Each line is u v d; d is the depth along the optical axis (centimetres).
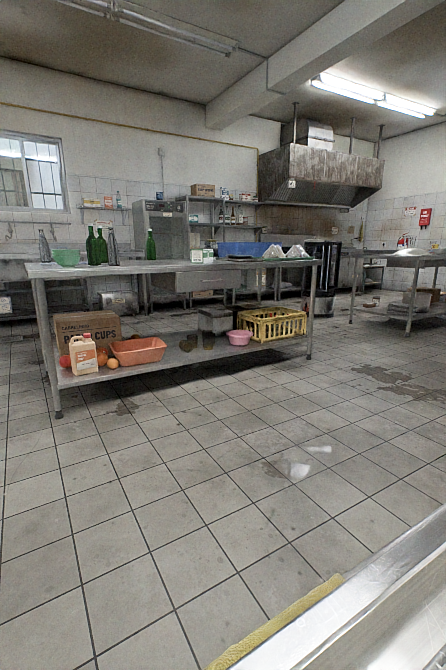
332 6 297.2
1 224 408.0
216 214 547.6
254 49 359.1
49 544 110.2
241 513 121.9
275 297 571.7
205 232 544.9
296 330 287.9
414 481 138.4
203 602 92.2
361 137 655.0
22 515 122.0
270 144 569.3
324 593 37.0
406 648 26.1
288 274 653.7
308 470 144.8
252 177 566.0
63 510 124.0
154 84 435.2
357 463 149.4
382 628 26.7
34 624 87.6
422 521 46.9
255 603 91.9
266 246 284.8
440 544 34.9
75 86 415.1
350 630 25.2
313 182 590.2
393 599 27.6
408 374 250.6
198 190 487.0
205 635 84.7
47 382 238.6
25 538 112.6
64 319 224.0
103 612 90.1
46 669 78.7
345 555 105.8
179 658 80.2
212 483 137.1
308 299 441.8
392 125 591.8
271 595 93.9
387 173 676.0
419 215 634.3
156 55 369.8
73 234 449.1
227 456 154.4
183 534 113.3
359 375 248.8
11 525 117.9
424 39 347.0
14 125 394.0
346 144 653.7
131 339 248.0
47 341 176.6
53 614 89.8
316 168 531.6
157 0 288.7
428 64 394.6
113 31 329.7
